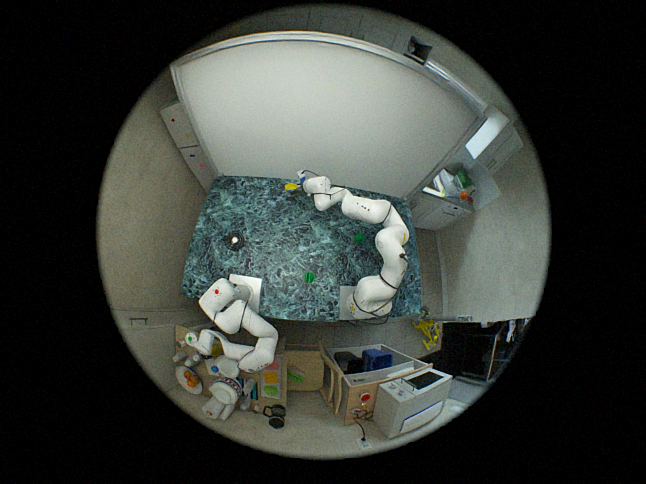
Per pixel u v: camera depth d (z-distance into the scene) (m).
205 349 0.441
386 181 1.060
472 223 1.510
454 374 1.273
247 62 0.336
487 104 0.585
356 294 0.542
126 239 0.470
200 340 0.462
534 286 0.428
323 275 0.879
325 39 0.261
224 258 0.812
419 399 0.395
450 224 1.925
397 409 0.375
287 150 0.855
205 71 0.303
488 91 0.454
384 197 1.191
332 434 0.381
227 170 0.986
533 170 0.453
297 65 0.389
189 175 1.168
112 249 0.327
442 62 0.483
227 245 0.845
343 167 0.976
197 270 0.744
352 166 0.961
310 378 0.922
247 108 0.566
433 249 2.157
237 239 0.872
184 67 0.223
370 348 1.452
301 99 0.552
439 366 1.367
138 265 0.586
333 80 0.459
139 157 0.472
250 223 0.926
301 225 0.978
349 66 0.388
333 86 0.487
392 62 0.332
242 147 0.806
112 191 0.294
